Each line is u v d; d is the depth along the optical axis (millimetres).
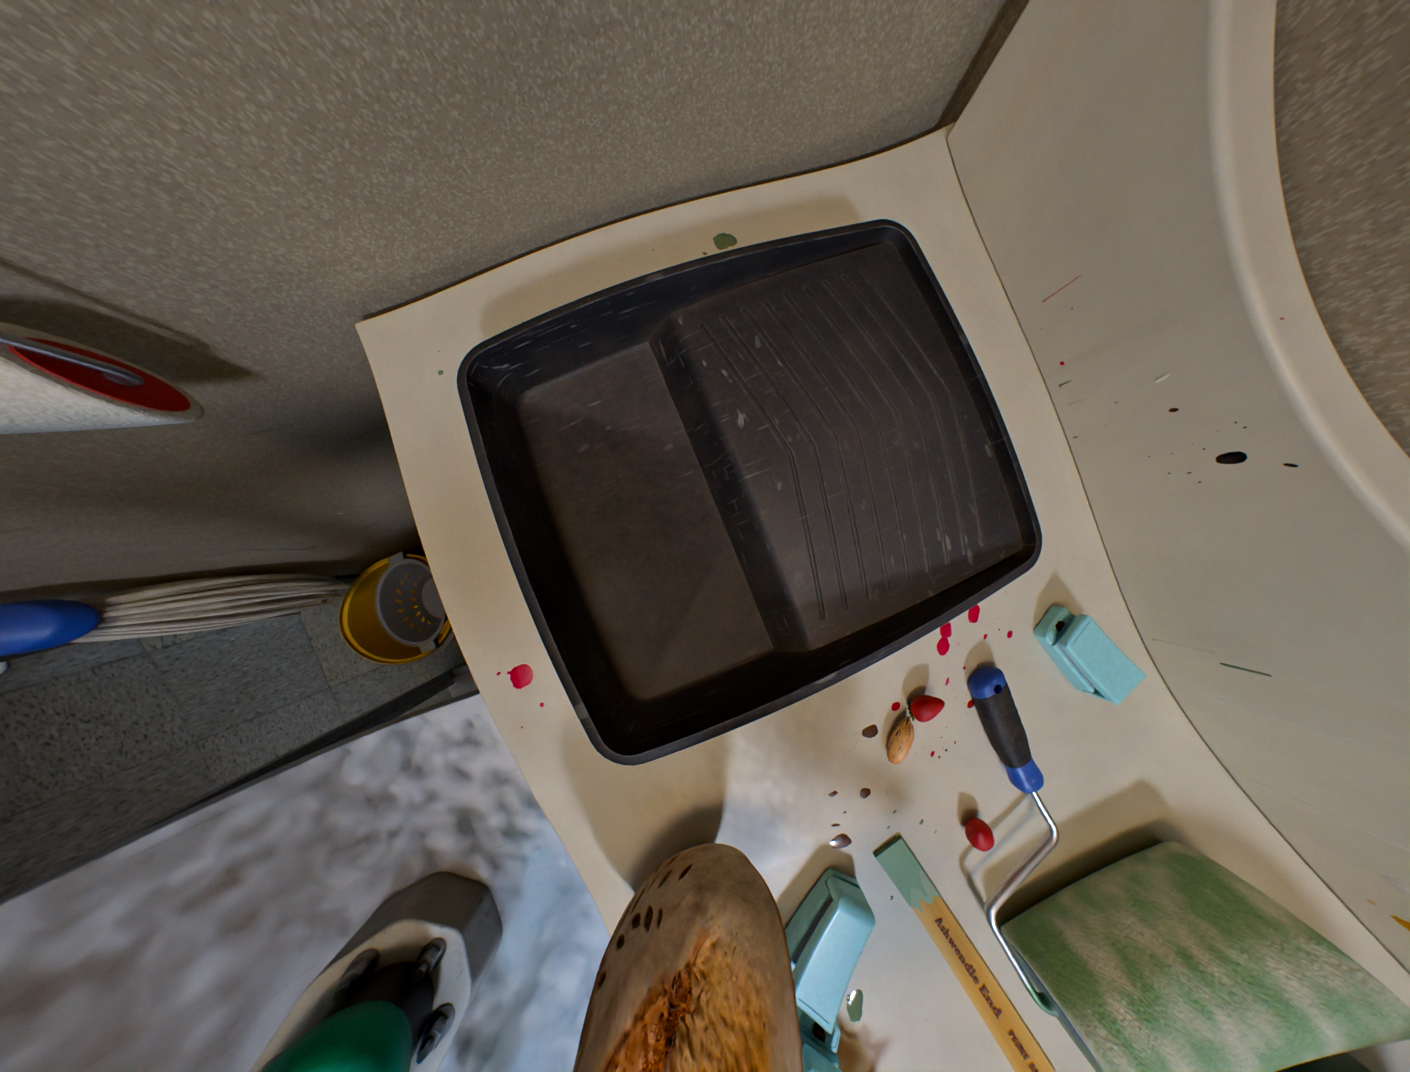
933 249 309
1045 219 269
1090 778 309
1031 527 241
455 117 201
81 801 1044
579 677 223
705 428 269
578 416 279
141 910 418
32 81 189
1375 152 206
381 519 691
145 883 418
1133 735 313
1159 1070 251
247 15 176
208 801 457
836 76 255
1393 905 299
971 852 298
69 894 415
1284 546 238
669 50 209
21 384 221
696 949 175
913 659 297
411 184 218
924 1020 291
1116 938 270
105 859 417
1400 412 216
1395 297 209
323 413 361
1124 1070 251
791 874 285
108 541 476
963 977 290
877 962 289
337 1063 339
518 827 444
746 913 189
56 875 424
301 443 391
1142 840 310
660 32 203
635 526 280
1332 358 217
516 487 238
